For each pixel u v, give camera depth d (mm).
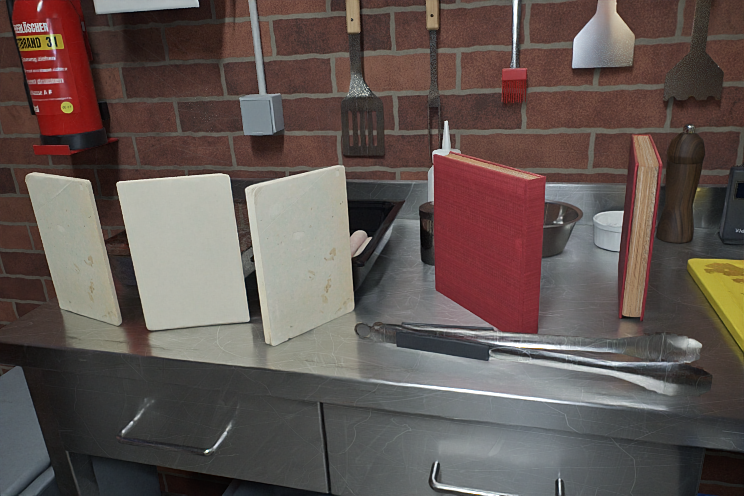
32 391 861
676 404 596
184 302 797
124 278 952
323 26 1151
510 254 704
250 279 959
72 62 1201
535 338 698
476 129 1145
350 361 706
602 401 607
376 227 1126
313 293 774
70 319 855
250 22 1186
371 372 681
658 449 613
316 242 758
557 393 624
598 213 1104
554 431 638
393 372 679
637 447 619
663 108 1046
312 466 749
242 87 1241
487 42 1084
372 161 1224
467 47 1096
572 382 641
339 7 1130
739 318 723
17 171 1478
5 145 1459
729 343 698
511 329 734
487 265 750
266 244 706
